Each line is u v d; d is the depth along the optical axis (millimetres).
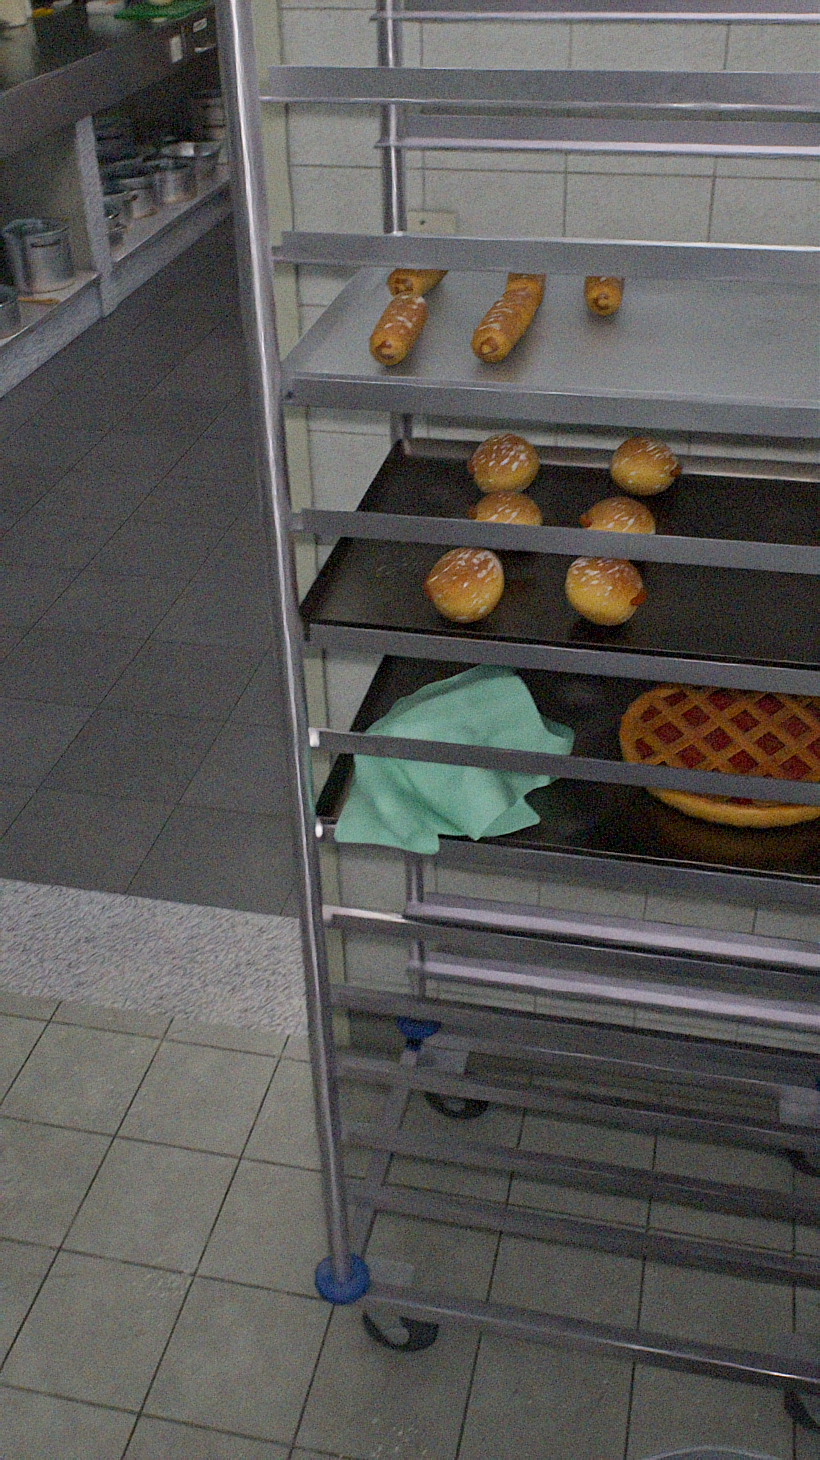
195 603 3467
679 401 1015
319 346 1176
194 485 4048
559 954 1346
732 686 1140
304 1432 1722
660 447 1397
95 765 2904
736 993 1882
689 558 1083
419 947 1966
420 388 1053
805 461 1544
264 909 2521
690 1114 1464
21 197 5143
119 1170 2054
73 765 2906
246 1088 2177
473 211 1471
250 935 2465
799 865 1285
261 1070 2207
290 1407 1749
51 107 4698
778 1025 1859
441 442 1517
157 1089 2180
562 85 914
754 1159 2043
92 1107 2153
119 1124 2124
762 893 1250
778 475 1452
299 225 1520
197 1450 1706
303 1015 2303
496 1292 1874
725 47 1334
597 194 1434
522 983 1934
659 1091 2143
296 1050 2240
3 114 4401
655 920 1962
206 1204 2001
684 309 1243
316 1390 1766
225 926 2486
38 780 2865
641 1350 1639
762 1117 2107
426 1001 1457
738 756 1392
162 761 2910
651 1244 1587
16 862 2648
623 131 1309
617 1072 2016
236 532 3789
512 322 1137
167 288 5633
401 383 1055
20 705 3100
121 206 5605
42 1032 2285
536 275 1235
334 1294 1684
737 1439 1702
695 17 1218
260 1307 1864
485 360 1134
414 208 1483
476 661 1181
